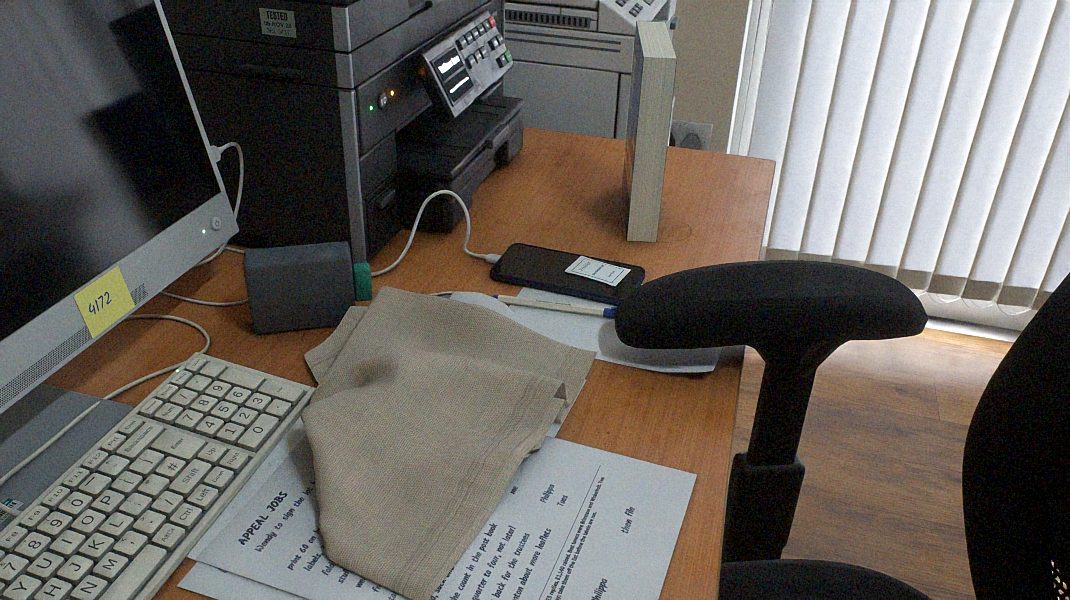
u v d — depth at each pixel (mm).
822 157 2067
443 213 987
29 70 639
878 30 1906
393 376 689
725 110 2014
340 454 644
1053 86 1858
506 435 695
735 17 1908
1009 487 809
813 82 1995
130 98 730
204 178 815
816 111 2027
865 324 772
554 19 1332
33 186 642
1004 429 809
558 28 1340
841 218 2126
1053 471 777
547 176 1159
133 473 631
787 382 846
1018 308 2185
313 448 638
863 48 1930
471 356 798
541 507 643
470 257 965
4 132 619
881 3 1878
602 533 623
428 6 962
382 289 839
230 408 701
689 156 1233
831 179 2092
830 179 2093
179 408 693
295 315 822
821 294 776
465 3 1077
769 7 2003
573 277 916
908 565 1563
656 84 914
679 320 763
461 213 1015
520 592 576
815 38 1945
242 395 716
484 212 1062
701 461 693
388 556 593
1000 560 840
